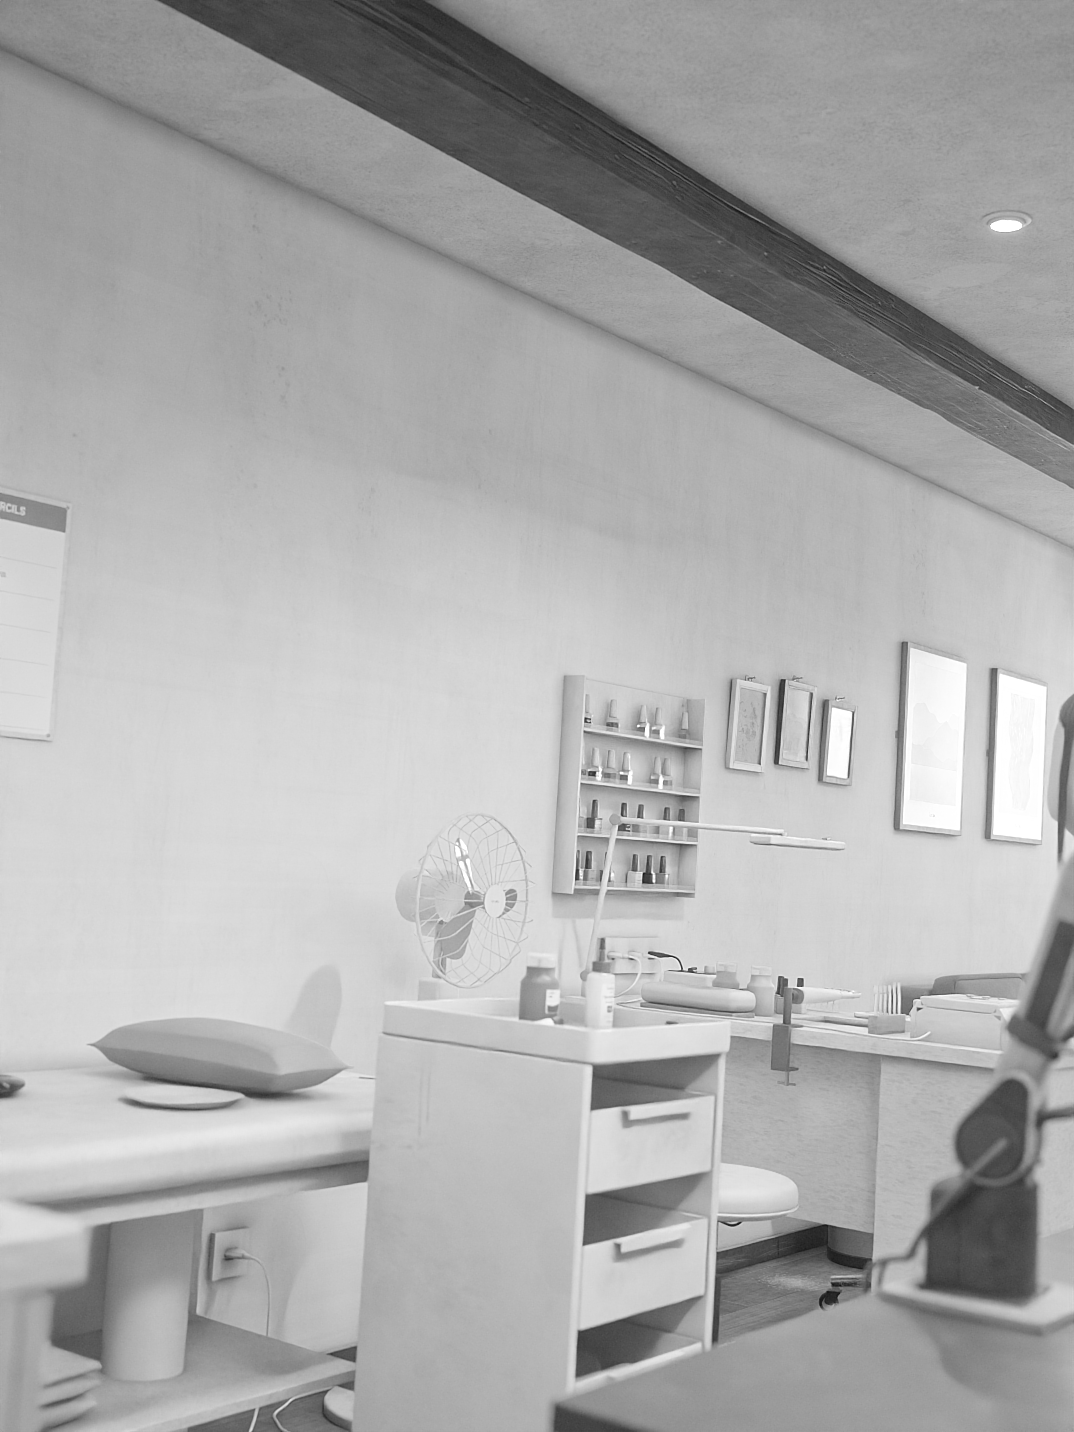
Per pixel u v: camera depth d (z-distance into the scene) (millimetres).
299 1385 2764
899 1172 3612
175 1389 2700
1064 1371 1251
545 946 4184
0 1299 894
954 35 2748
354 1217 3670
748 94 3001
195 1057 2863
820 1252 5129
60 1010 3090
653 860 4532
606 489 4385
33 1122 2463
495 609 4040
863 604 5455
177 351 3303
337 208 3639
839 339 3991
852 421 5110
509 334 4084
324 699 3605
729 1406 1123
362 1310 2600
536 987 2780
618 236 3436
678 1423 1082
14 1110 2557
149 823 3247
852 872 5393
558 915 4224
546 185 3192
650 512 4537
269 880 3483
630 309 4201
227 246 3401
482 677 4003
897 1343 1300
